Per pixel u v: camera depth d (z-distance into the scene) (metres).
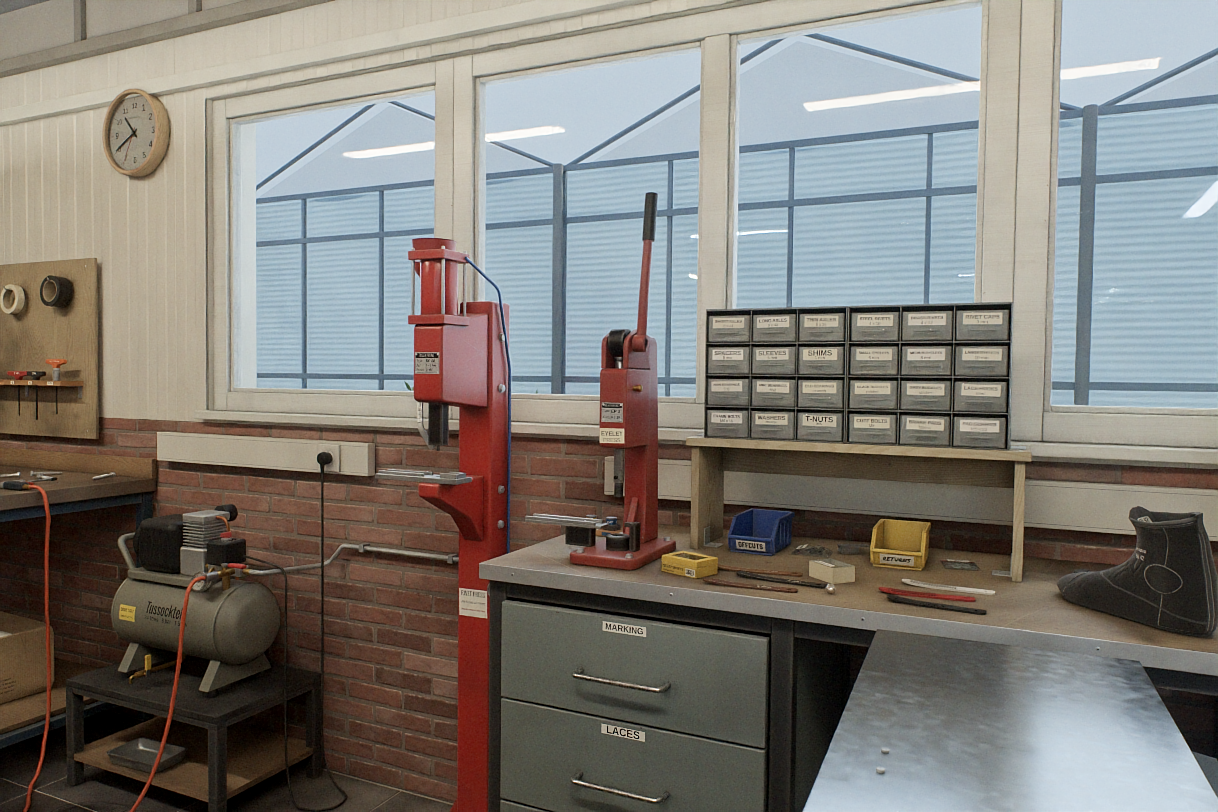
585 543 1.822
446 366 2.001
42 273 3.291
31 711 2.829
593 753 1.655
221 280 2.969
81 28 3.165
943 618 1.382
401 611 2.637
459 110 2.528
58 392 3.269
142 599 2.632
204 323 2.968
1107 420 1.838
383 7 2.600
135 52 3.086
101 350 3.212
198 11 2.909
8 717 2.778
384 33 2.558
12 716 2.786
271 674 2.716
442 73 2.550
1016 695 1.003
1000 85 1.909
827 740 1.878
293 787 2.663
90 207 3.212
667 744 1.588
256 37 2.831
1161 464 1.775
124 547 2.730
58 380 3.168
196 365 2.990
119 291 3.158
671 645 1.579
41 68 3.309
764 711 1.507
